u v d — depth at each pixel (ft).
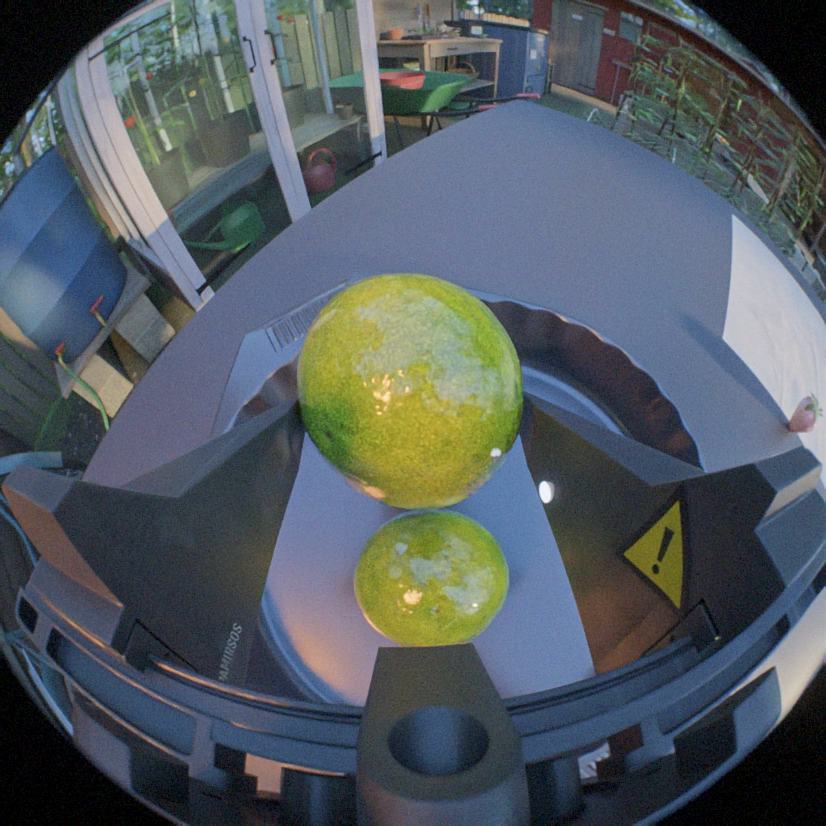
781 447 0.582
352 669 0.466
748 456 0.589
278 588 0.530
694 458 0.468
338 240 0.913
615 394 0.608
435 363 0.222
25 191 0.880
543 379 0.685
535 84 7.455
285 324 0.596
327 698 0.436
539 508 0.578
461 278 0.828
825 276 4.042
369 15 2.460
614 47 6.733
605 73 8.633
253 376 0.550
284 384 0.584
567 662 0.448
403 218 0.944
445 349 0.224
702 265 0.884
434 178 1.050
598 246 0.888
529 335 0.641
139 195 2.249
